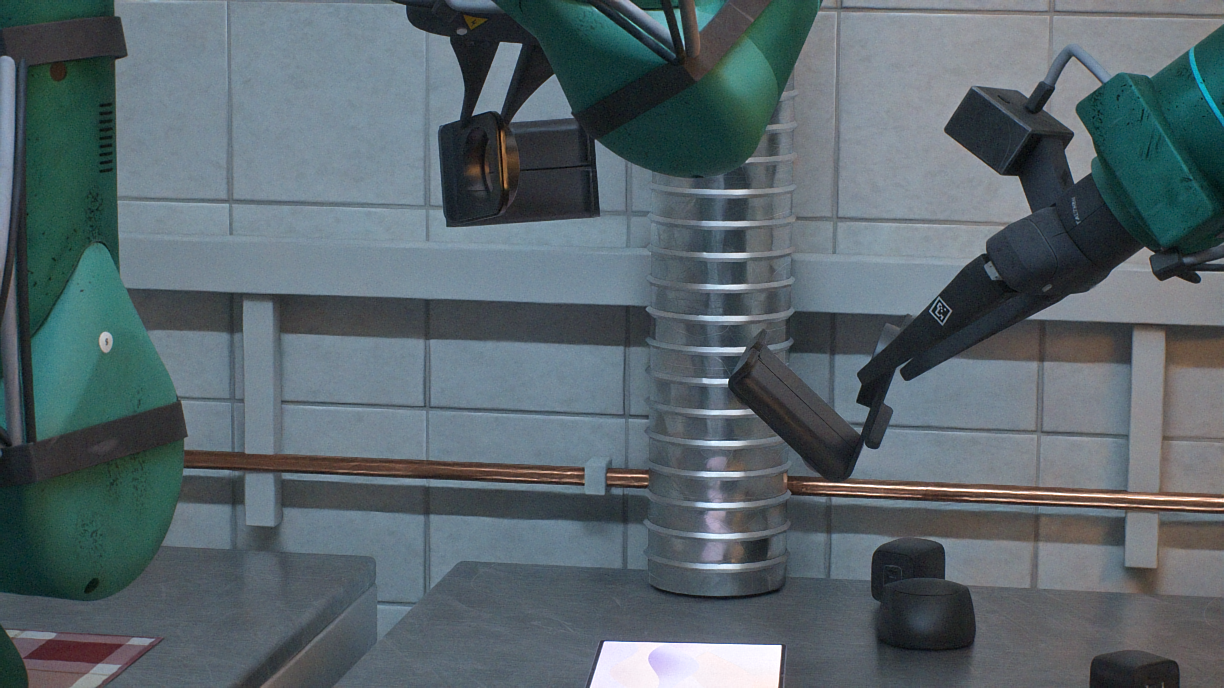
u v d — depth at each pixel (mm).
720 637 2112
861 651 2078
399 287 2334
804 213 2309
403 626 2134
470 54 1740
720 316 2183
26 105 1280
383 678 2001
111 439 1336
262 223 2383
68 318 1322
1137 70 2251
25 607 2177
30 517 1305
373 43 2346
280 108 2366
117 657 2043
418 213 2360
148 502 1371
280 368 2389
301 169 2371
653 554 2240
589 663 2042
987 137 1777
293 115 2365
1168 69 1730
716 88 1439
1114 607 2204
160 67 2378
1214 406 2278
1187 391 2280
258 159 2375
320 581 2261
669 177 2186
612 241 2337
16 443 1292
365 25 2345
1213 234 1729
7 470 1292
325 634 2206
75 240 1328
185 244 2358
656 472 2229
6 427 1306
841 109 2292
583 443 2365
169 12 2370
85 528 1329
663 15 1443
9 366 1286
